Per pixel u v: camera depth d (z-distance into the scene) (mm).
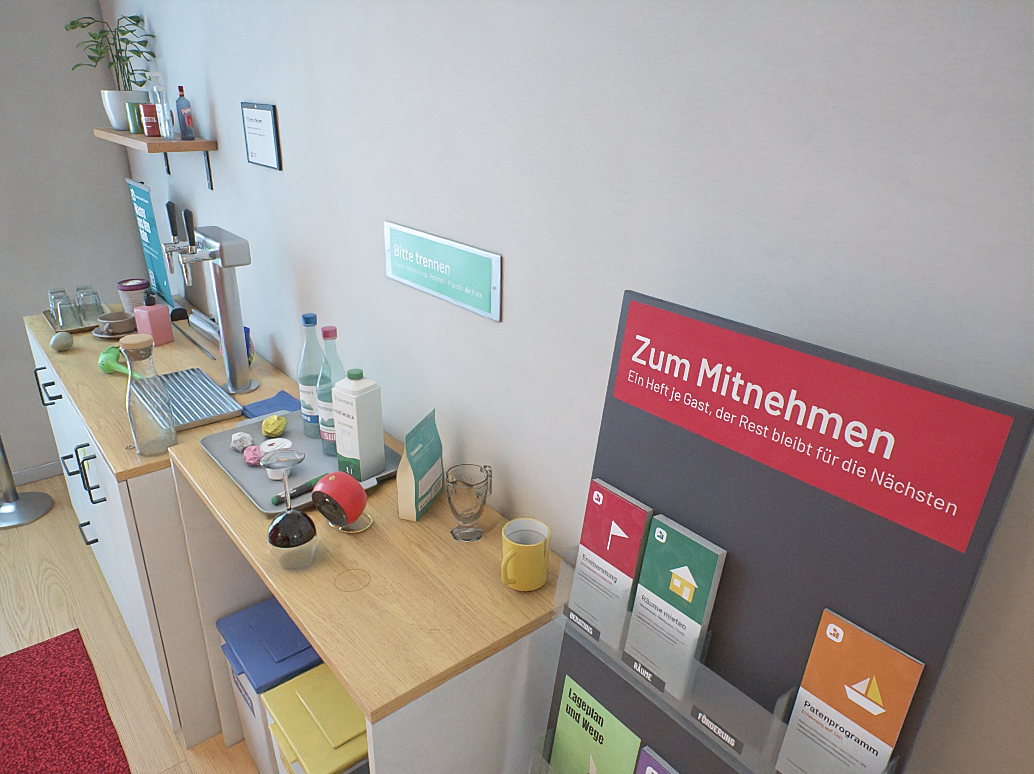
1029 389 662
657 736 942
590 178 1027
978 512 624
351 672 1035
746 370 784
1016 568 707
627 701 978
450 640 1099
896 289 733
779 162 799
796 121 773
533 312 1199
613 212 1008
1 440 2935
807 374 731
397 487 1373
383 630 1116
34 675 2227
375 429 1509
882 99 701
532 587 1204
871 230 739
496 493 1422
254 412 1915
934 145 676
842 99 731
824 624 740
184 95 2333
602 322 1077
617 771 1006
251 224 2133
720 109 841
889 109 699
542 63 1047
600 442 966
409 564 1269
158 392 2045
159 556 1766
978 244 667
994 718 758
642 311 887
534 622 1149
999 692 748
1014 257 647
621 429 935
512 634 1121
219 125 2147
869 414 687
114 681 2218
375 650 1076
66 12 2830
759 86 797
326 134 1626
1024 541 695
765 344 764
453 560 1283
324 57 1550
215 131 2186
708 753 880
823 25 728
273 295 2129
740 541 813
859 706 720
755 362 775
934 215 690
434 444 1437
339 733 1519
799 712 772
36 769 1927
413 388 1588
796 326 830
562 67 1019
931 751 824
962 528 635
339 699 1602
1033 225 630
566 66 1012
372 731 986
